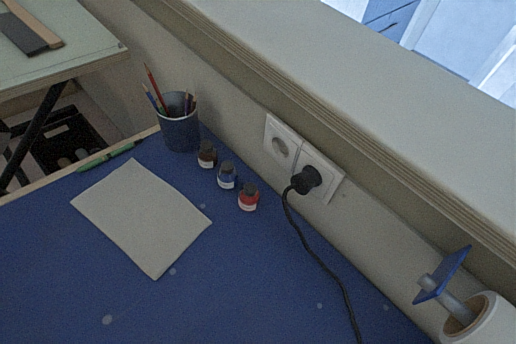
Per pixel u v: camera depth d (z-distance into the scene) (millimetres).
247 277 472
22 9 605
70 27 607
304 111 400
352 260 505
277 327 434
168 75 672
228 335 421
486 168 292
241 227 521
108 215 504
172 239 492
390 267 435
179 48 561
